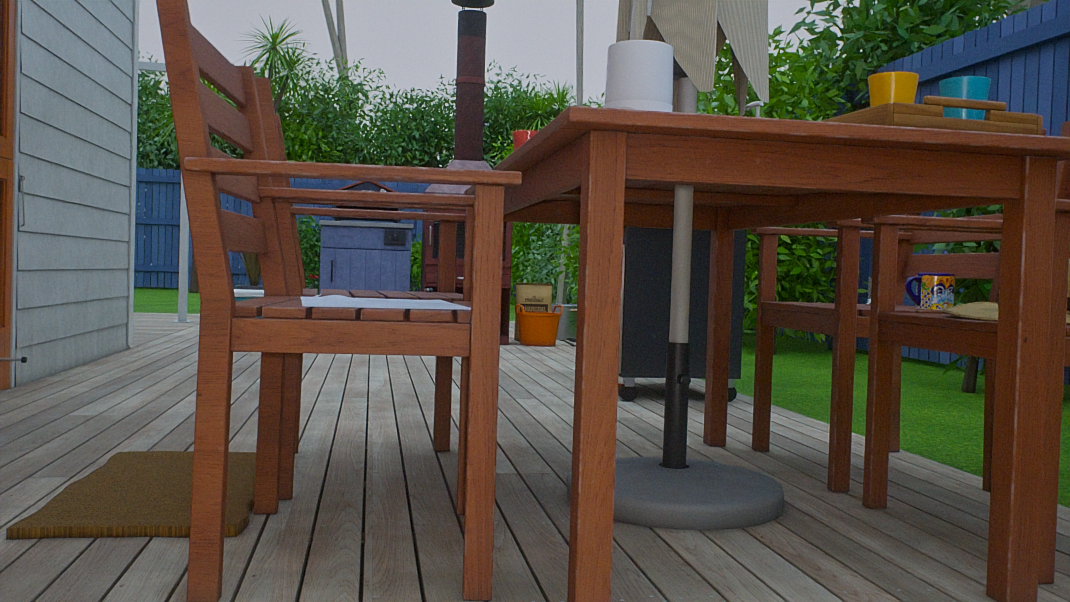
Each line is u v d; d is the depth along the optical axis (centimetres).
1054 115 478.5
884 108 141.7
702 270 374.5
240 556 161.7
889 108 141.1
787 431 312.8
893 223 207.2
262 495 188.8
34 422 284.5
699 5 193.3
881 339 207.3
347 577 152.6
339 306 148.6
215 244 137.7
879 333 208.1
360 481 220.5
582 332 136.2
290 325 140.2
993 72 526.7
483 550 143.3
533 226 1249.6
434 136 1730.1
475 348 142.2
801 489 228.1
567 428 304.4
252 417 306.0
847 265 223.7
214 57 161.4
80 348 436.8
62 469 223.3
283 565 157.6
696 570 162.8
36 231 374.9
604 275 135.6
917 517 203.9
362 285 628.5
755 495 195.7
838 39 683.8
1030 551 149.2
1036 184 147.4
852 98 672.0
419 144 1707.1
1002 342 151.6
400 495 208.2
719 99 623.8
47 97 384.4
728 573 161.0
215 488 138.7
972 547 182.0
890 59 650.2
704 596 149.1
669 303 372.5
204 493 138.6
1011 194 148.1
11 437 260.2
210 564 139.0
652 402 372.6
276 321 139.9
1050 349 159.6
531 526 186.6
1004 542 149.8
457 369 470.8
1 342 346.0
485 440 142.8
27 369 369.8
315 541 171.8
